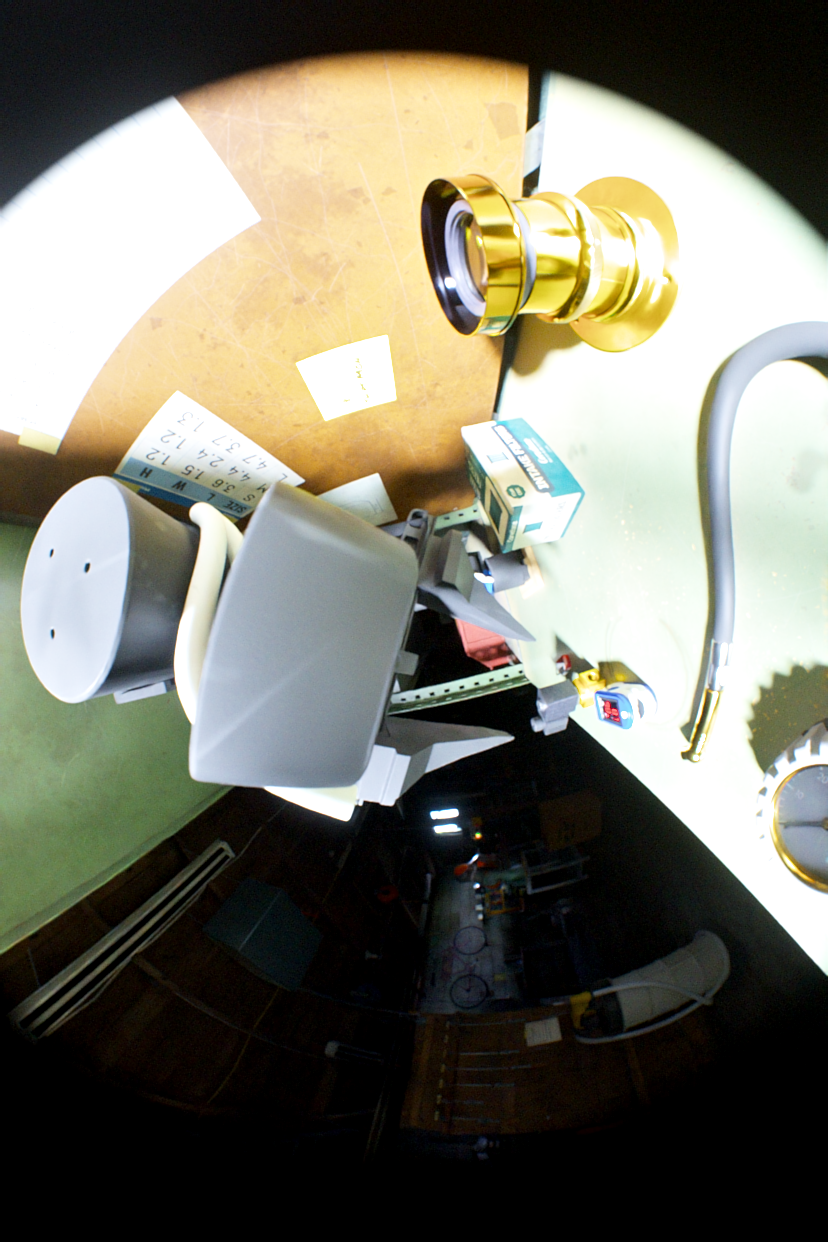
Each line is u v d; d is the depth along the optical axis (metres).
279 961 0.481
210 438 0.178
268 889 0.800
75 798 0.105
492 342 0.145
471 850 4.325
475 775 2.178
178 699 0.313
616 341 0.061
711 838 0.052
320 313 0.099
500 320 0.061
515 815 2.249
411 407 0.227
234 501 0.299
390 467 0.343
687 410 0.051
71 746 0.128
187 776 0.275
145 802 0.192
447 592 0.121
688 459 0.065
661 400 0.062
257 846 1.250
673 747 0.110
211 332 0.081
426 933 2.707
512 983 1.205
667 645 0.118
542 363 0.133
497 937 2.201
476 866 2.110
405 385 0.193
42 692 0.112
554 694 0.231
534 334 0.117
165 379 0.096
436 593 0.129
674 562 0.100
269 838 1.305
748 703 0.052
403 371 0.175
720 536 0.057
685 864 0.405
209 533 0.061
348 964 1.117
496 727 4.203
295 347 0.123
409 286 0.088
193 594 0.052
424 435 0.283
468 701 4.289
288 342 0.116
